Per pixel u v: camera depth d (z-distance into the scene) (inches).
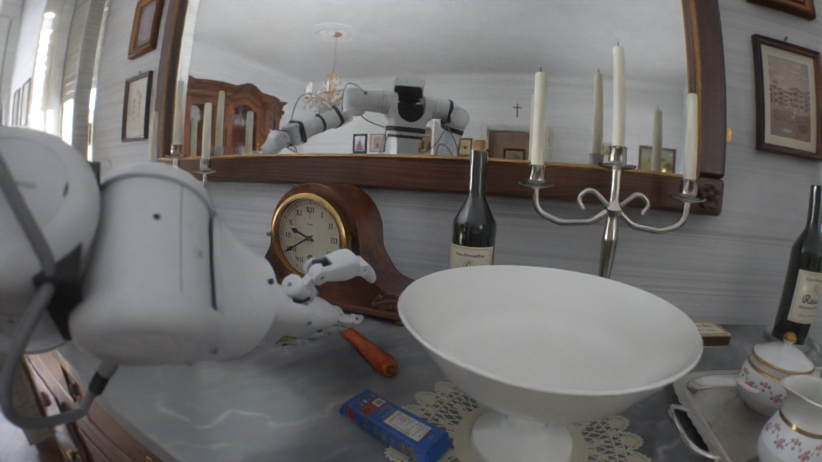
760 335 17.53
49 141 3.76
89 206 4.04
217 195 32.81
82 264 4.27
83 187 4.02
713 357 15.81
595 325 12.39
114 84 38.24
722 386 12.56
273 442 10.27
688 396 11.98
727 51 18.14
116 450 13.62
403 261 27.52
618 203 18.75
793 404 6.60
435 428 10.84
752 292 19.55
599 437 10.95
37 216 3.18
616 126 18.24
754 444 8.26
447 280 13.62
